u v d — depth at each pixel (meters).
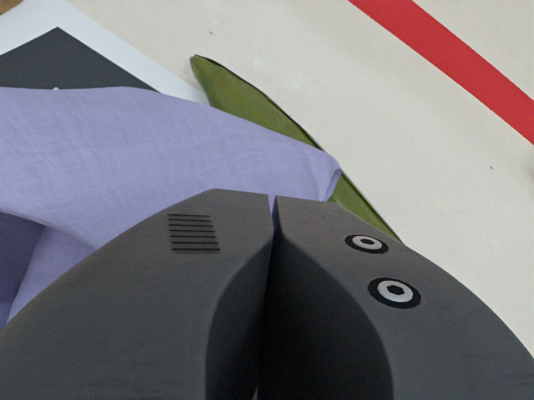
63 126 0.097
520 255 0.258
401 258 0.074
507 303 0.246
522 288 0.254
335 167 0.145
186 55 0.160
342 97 0.203
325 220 0.079
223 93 0.147
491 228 0.248
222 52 0.169
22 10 0.135
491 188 0.253
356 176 0.202
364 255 0.070
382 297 0.060
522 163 0.272
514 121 0.275
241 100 0.148
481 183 0.249
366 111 0.211
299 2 0.195
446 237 0.228
